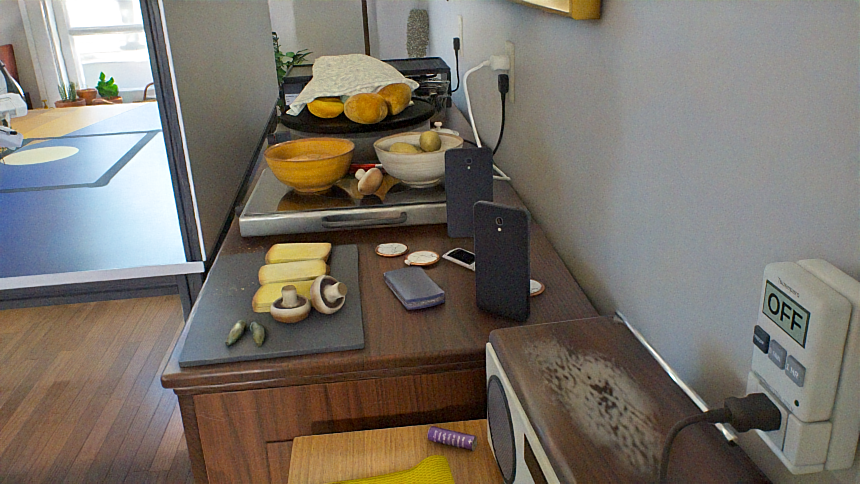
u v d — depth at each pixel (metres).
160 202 1.635
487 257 0.835
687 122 0.652
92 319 2.900
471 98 1.982
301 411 0.801
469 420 0.765
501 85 1.412
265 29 2.608
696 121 0.634
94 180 1.831
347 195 1.161
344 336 0.807
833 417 0.427
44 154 2.117
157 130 2.361
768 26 0.511
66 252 1.368
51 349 2.683
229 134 1.659
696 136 0.636
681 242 0.684
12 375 2.521
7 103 2.092
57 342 2.732
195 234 1.281
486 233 0.825
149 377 2.470
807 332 0.410
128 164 1.966
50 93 3.455
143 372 2.502
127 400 2.344
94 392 2.396
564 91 1.048
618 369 0.595
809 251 0.482
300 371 0.771
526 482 0.562
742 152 0.559
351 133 1.407
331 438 0.745
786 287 0.428
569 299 0.884
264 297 0.885
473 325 0.833
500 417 0.626
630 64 0.781
